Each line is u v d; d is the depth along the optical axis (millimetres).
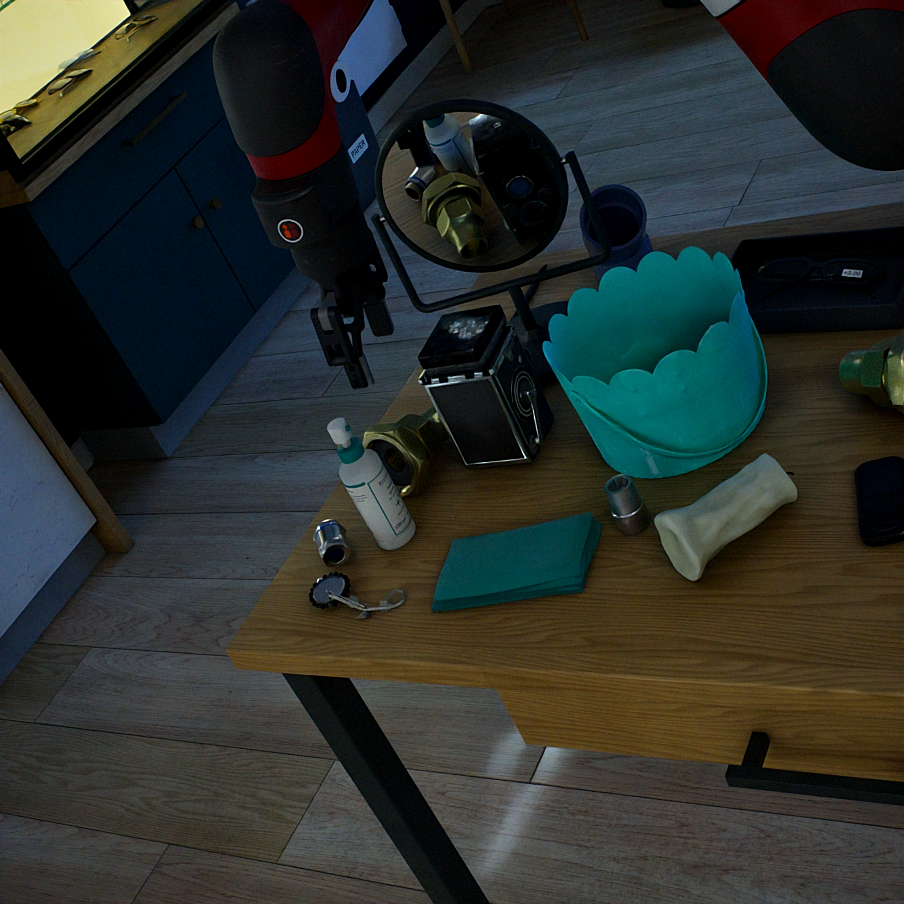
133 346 3239
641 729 1106
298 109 1117
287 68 1100
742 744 1060
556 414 1382
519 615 1164
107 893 2258
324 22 1155
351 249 1211
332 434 1258
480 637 1163
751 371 1208
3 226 3072
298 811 2218
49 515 2959
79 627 2948
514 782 2068
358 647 1223
